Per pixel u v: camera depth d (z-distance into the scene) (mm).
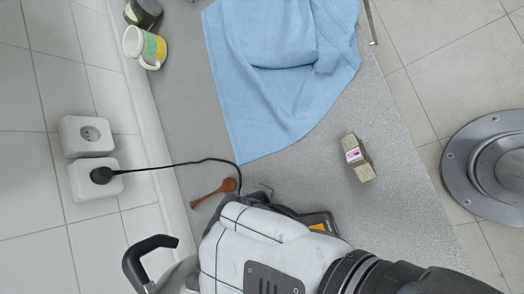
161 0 669
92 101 574
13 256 380
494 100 976
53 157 470
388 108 383
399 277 97
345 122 419
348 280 107
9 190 403
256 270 134
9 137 428
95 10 676
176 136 663
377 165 395
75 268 436
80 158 508
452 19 1034
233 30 532
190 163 630
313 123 447
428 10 1078
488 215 968
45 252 412
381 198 394
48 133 478
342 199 428
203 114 603
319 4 421
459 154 1008
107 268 476
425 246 365
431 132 1093
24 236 398
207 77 590
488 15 973
